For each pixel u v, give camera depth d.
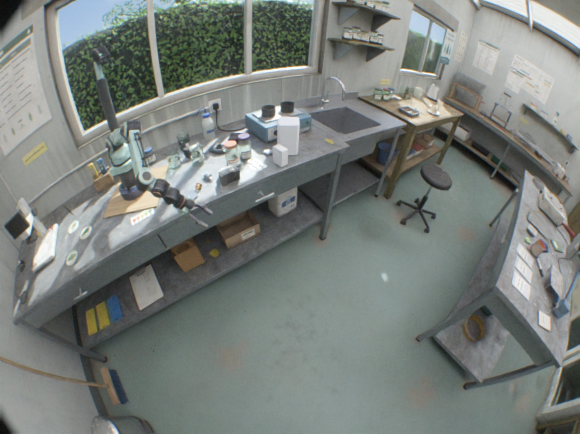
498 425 0.792
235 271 1.692
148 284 1.280
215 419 0.968
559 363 0.418
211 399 1.057
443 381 1.165
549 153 2.160
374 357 1.324
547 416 0.555
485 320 1.255
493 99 2.686
